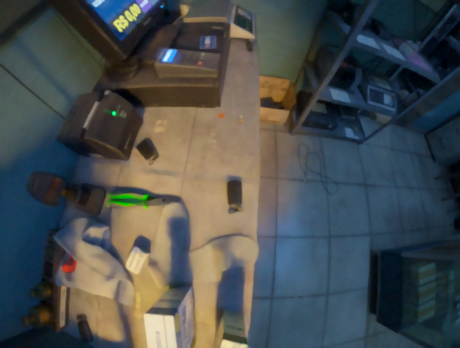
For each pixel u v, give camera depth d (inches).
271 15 30.84
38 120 12.09
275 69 46.51
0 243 7.90
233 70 21.65
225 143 17.44
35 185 8.45
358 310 34.46
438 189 47.71
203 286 12.66
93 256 11.72
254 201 15.38
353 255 40.64
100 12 9.17
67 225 12.93
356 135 50.83
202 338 10.90
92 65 18.18
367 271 38.60
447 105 38.13
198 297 12.30
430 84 59.43
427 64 22.36
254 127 18.20
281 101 56.76
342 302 35.82
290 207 46.04
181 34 19.24
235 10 24.40
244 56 22.99
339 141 54.19
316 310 35.51
